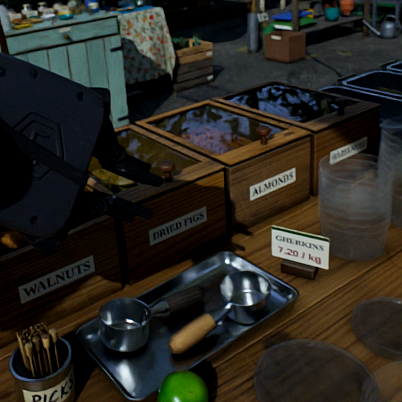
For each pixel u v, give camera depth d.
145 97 4.401
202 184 0.745
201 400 0.492
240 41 6.148
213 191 0.759
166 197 0.713
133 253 0.703
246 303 0.643
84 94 0.340
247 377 0.552
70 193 0.331
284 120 0.910
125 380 0.558
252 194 0.806
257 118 0.933
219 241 0.789
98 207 0.361
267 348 0.587
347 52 5.201
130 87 4.425
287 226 0.816
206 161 0.780
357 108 0.932
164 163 0.721
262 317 0.613
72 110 0.334
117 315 0.634
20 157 0.313
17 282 0.616
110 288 0.694
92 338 0.619
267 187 0.821
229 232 0.807
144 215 0.380
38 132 0.319
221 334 0.608
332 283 0.680
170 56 4.265
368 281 0.677
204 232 0.768
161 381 0.552
